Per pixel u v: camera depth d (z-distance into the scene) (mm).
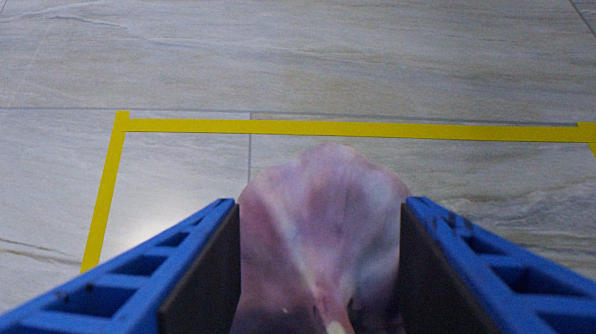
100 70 504
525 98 350
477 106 359
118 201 401
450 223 69
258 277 107
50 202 419
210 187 386
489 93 363
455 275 52
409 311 78
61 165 441
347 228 98
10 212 424
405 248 83
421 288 69
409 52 412
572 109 333
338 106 398
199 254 74
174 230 84
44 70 529
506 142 333
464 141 344
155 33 518
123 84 483
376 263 95
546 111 338
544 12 397
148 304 54
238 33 485
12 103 510
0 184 447
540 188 305
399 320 92
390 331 92
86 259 377
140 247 76
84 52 529
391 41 426
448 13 428
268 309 104
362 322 92
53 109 488
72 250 385
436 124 360
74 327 51
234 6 512
